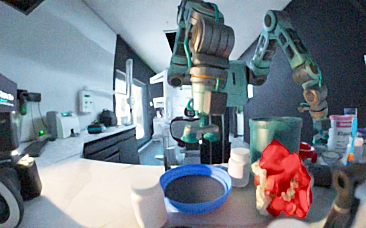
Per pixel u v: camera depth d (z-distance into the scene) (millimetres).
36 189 136
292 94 1555
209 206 192
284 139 240
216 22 175
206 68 185
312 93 287
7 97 326
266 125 264
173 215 194
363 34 332
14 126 130
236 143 3787
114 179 313
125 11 1446
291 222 69
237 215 181
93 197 214
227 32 174
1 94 260
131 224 161
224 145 829
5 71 329
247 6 1439
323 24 705
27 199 114
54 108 875
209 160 830
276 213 132
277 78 1894
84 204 183
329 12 576
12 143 117
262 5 1354
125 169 387
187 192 263
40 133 635
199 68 189
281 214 154
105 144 1106
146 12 1567
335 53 676
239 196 236
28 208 98
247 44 2702
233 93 626
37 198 137
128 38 2233
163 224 164
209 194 252
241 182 267
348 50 525
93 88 1430
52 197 164
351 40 464
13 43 342
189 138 227
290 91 1595
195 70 195
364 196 81
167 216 191
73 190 218
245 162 268
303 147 317
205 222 174
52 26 687
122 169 385
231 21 1874
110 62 1909
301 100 1374
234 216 179
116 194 244
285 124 236
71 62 1066
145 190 154
